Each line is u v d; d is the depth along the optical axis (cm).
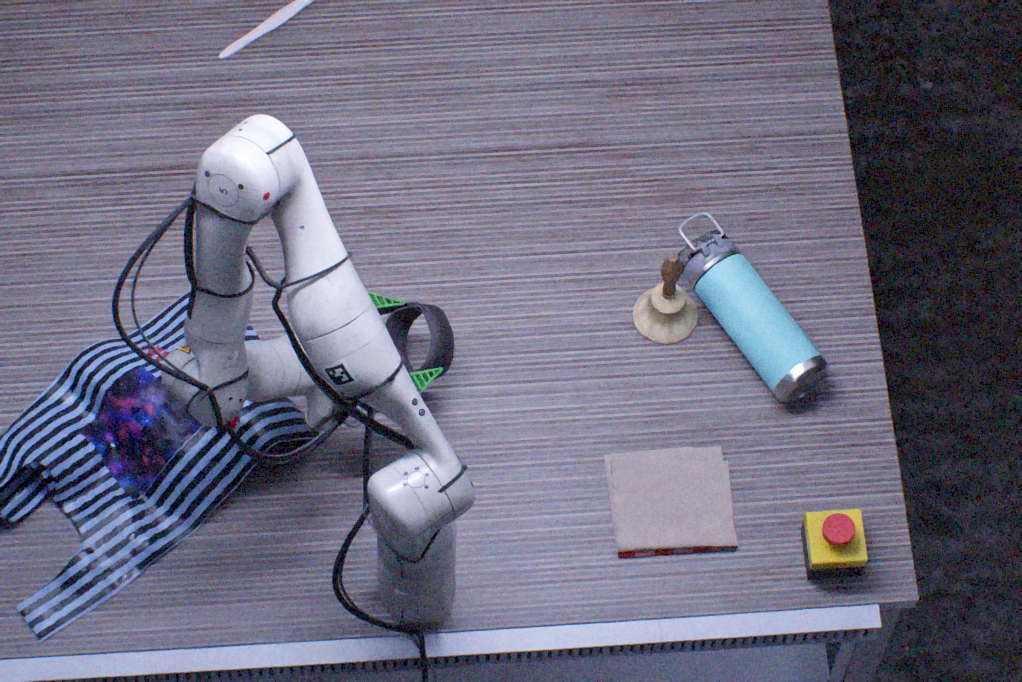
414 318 353.8
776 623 342.9
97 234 364.8
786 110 375.8
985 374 457.4
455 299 361.7
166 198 367.4
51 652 338.6
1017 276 465.8
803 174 371.4
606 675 407.8
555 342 359.3
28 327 358.4
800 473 351.8
